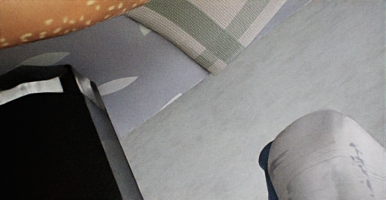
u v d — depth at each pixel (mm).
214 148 670
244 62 671
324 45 632
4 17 266
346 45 622
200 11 428
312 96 629
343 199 97
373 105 599
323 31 636
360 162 101
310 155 103
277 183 105
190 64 467
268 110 649
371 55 608
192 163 679
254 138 651
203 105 686
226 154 662
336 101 617
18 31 270
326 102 621
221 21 441
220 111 675
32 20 269
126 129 503
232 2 430
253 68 665
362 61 611
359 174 99
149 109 493
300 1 451
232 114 667
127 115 491
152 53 447
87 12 276
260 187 638
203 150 676
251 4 437
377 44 607
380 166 104
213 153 670
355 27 621
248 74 667
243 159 652
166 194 688
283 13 455
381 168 103
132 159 717
